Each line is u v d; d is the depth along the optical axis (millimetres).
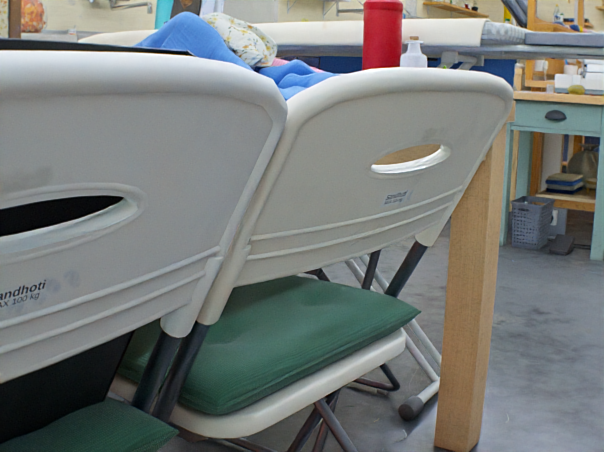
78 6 3131
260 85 430
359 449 1446
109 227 393
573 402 1653
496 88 714
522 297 2514
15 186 315
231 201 501
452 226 1364
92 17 3210
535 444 1453
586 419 1559
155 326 770
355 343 801
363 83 531
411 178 699
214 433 656
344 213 641
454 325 1390
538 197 3413
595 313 2328
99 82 312
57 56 294
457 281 1373
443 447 1441
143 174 389
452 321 1391
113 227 396
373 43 1349
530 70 3544
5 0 2109
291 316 820
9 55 274
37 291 373
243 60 801
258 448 1400
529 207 3217
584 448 1424
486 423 1559
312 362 740
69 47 400
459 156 769
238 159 470
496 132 825
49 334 404
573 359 1928
